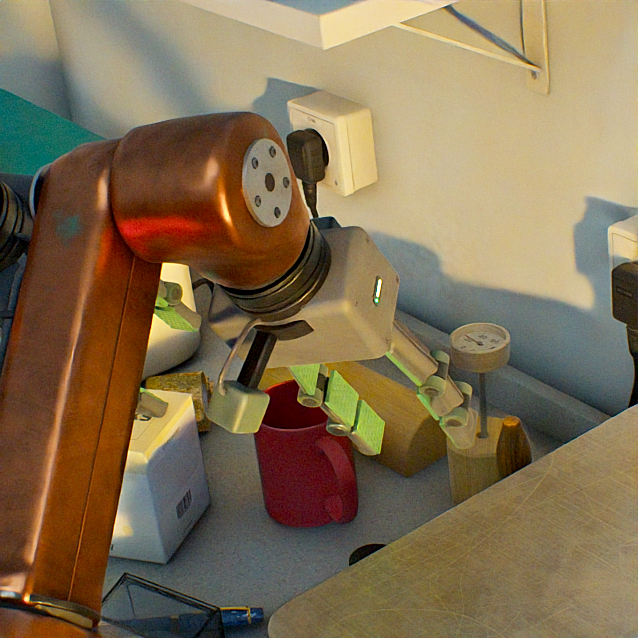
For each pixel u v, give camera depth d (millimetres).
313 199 1540
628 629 930
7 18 1946
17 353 840
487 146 1381
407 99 1449
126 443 853
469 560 1002
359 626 959
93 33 1907
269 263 863
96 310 836
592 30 1223
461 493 1322
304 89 1581
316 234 897
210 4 1088
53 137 1608
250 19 1054
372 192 1552
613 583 967
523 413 1435
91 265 840
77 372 820
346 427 1050
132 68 1860
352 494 1283
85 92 1986
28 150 1585
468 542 1018
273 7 1027
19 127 1643
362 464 1411
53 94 2018
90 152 869
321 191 1627
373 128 1510
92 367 831
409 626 954
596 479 1062
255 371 905
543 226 1360
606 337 1349
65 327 830
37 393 823
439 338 1508
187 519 1344
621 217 1277
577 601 956
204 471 1368
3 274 982
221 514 1369
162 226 835
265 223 835
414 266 1542
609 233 1234
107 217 849
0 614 768
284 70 1597
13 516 801
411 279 1555
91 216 851
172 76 1789
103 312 841
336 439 1308
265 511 1365
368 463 1411
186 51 1742
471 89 1369
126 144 850
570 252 1345
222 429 1487
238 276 873
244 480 1410
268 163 841
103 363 839
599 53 1226
